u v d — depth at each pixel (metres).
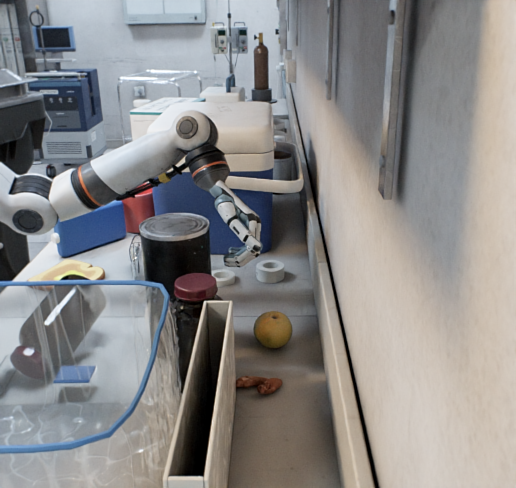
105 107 6.064
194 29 5.756
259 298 1.063
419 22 0.366
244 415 0.761
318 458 0.686
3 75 2.253
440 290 0.324
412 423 0.393
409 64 0.394
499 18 0.237
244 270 1.176
